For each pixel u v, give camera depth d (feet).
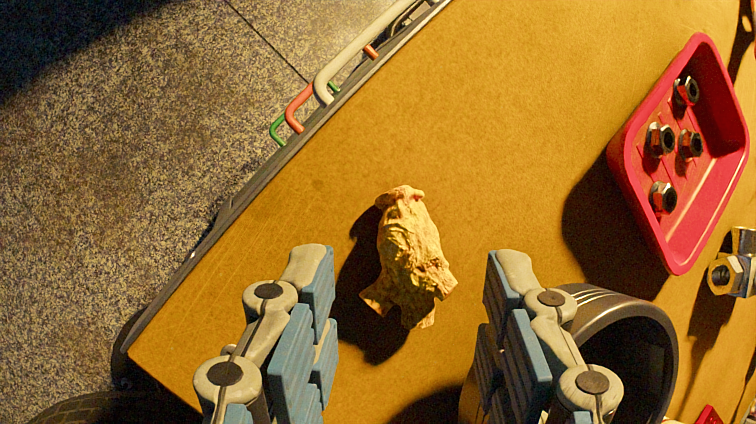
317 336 0.416
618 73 0.902
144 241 3.164
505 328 0.407
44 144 2.829
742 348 1.207
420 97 0.752
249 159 3.418
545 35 0.832
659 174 0.941
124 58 3.032
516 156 0.818
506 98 0.806
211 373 0.278
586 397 0.264
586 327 0.555
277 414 0.308
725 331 1.138
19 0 2.611
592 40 0.874
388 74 0.733
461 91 0.776
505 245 0.818
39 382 2.805
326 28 3.559
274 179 0.687
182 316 0.641
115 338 3.084
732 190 0.942
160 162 3.186
